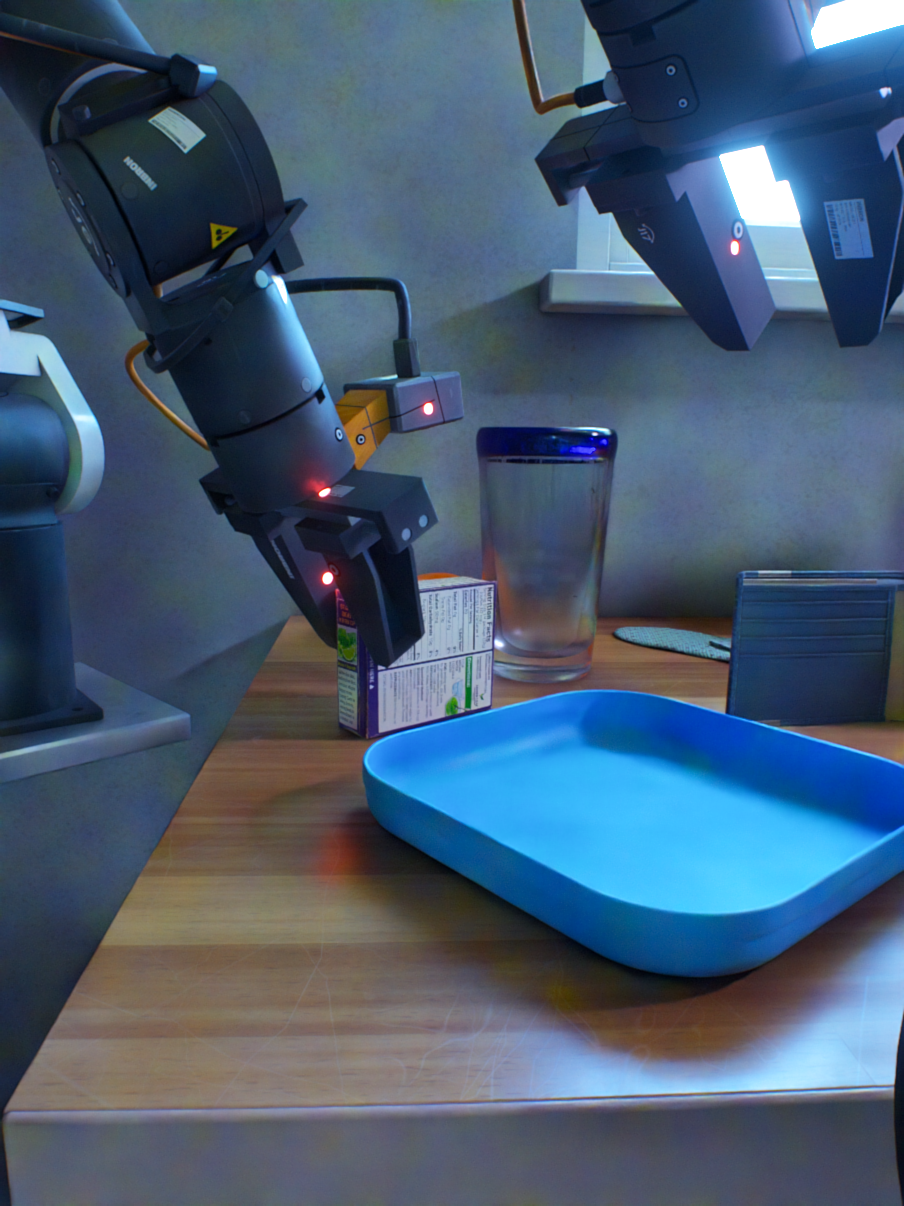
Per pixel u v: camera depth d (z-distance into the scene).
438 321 0.705
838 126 0.250
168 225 0.317
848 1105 0.202
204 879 0.297
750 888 0.293
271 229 0.346
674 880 0.298
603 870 0.304
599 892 0.242
